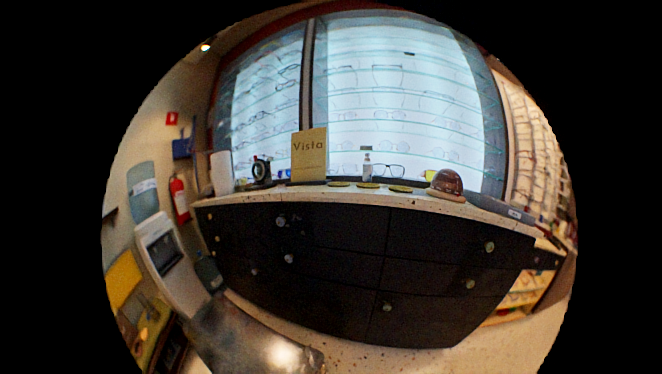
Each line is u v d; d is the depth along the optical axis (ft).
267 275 2.045
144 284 0.880
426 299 1.342
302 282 1.810
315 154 1.485
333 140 2.055
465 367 1.291
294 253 1.592
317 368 1.260
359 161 2.118
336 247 1.370
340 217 1.211
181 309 1.573
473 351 1.531
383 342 2.070
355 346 2.420
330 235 1.327
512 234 0.678
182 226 2.514
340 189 1.139
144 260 0.937
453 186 0.866
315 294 1.852
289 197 1.189
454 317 1.348
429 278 1.212
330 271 1.547
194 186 2.846
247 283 2.539
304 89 1.226
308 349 1.501
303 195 1.141
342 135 1.975
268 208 1.408
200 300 2.256
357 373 1.863
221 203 1.622
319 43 0.728
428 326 1.557
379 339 2.040
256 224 1.585
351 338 2.276
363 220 1.161
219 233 2.068
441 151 1.598
